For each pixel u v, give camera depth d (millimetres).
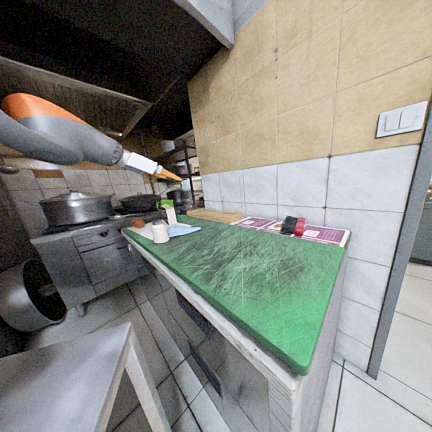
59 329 1004
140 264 735
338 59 479
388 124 433
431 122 386
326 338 389
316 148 584
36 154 301
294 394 161
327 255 378
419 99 394
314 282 286
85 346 264
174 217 779
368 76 445
